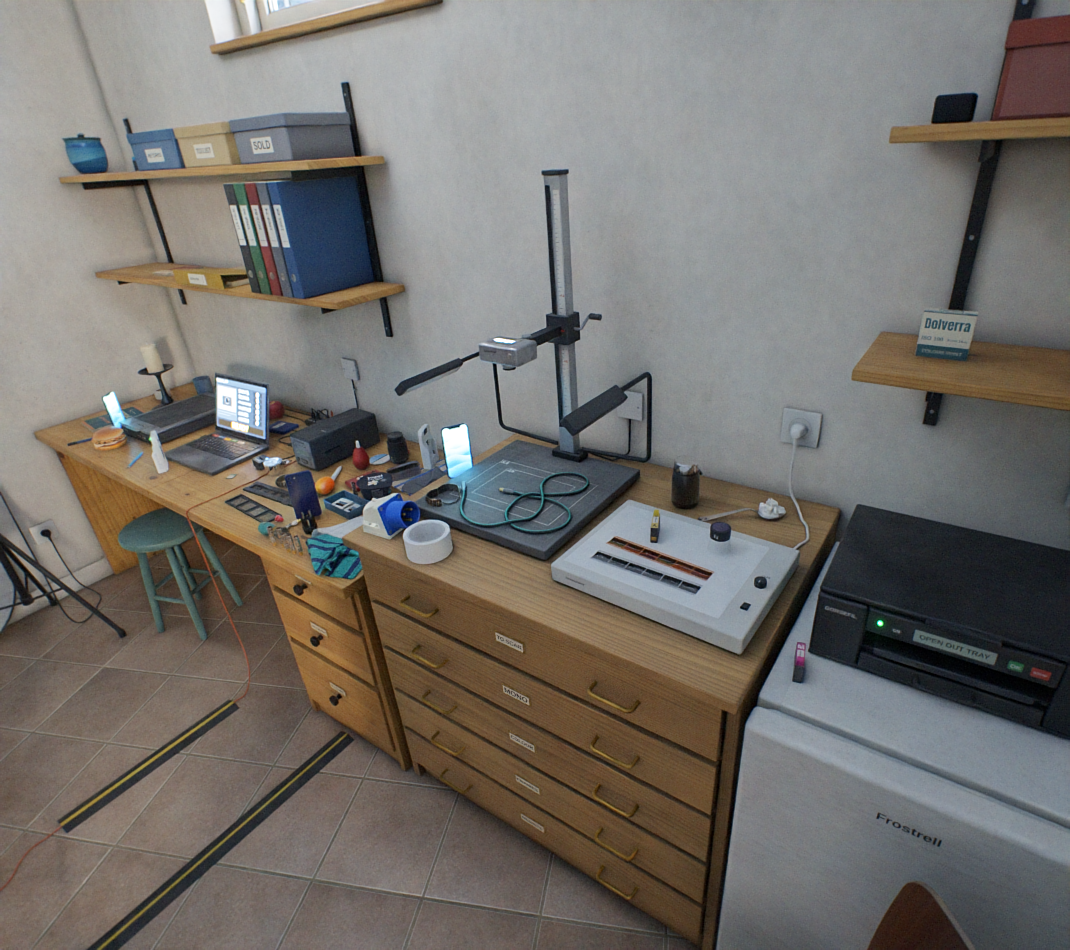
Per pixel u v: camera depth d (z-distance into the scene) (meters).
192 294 2.726
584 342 1.667
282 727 2.062
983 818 0.814
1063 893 0.780
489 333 1.842
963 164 1.068
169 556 2.322
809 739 0.939
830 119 1.150
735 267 1.362
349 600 1.594
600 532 1.338
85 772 1.935
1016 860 0.799
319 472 2.072
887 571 1.049
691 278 1.429
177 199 2.485
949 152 1.072
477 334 1.870
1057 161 0.999
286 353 2.494
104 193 2.562
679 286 1.453
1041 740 0.907
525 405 1.880
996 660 0.910
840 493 1.439
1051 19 0.771
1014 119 0.832
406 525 1.438
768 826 1.040
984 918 0.866
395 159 1.770
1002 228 1.074
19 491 2.542
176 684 2.255
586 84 1.378
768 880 1.100
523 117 1.496
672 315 1.493
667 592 1.149
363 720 1.883
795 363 1.375
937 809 0.837
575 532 1.399
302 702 2.155
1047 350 1.084
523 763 1.455
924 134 0.868
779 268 1.311
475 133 1.588
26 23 2.249
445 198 1.728
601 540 1.311
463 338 1.910
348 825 1.744
